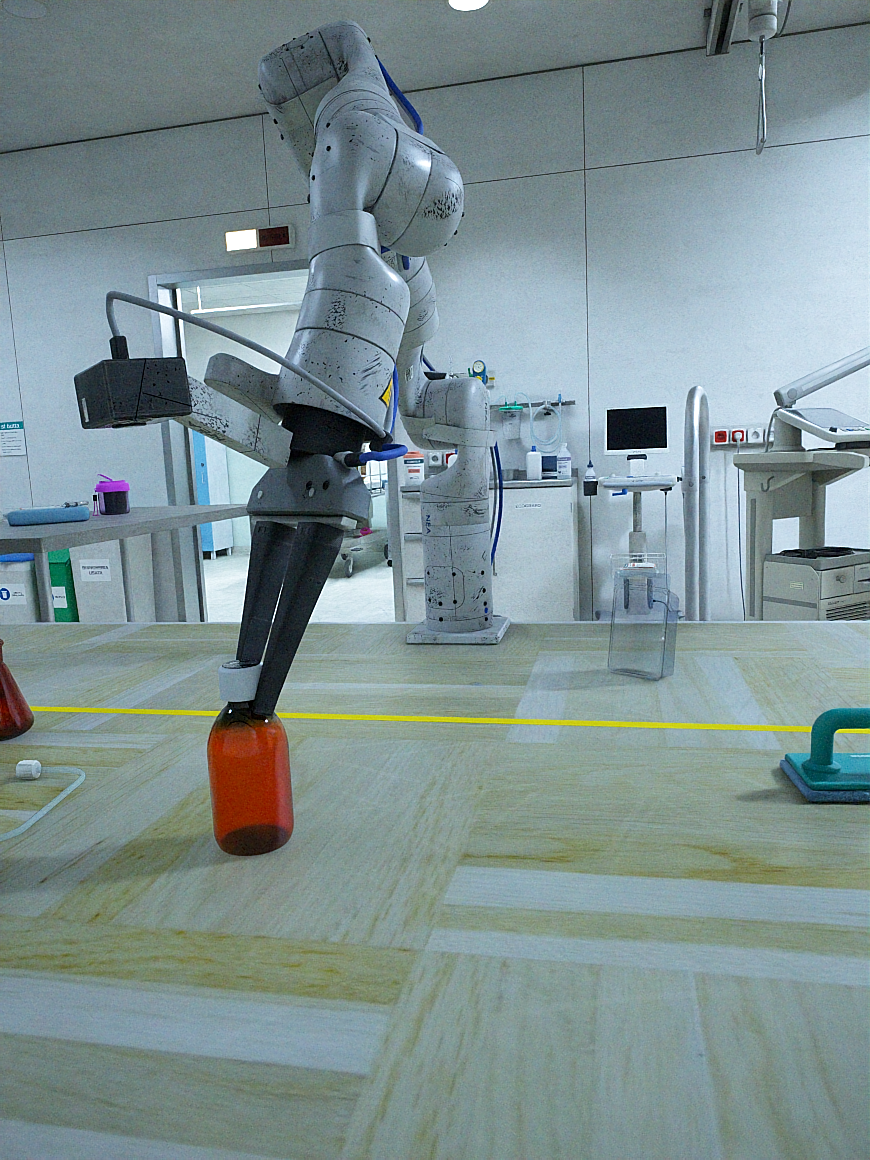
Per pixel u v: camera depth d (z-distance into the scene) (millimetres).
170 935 453
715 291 4394
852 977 391
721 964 406
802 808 572
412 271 932
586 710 807
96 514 3044
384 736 759
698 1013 372
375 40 4027
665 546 4403
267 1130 318
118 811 619
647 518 4646
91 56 4056
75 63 4118
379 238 571
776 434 3345
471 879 497
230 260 4973
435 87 4563
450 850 535
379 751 721
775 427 3350
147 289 5121
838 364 3327
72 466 5423
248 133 4835
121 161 5036
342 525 507
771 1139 303
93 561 5006
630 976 400
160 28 3826
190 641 1206
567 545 4371
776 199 4264
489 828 564
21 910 486
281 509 556
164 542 5353
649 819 566
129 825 594
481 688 898
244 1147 310
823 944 418
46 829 594
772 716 765
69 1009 394
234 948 438
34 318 5327
